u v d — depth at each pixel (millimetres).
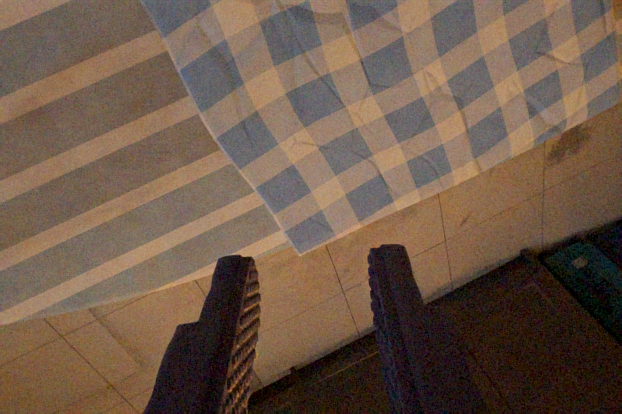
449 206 2029
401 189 546
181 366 137
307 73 438
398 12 436
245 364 158
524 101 540
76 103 387
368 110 480
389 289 163
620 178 2314
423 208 1985
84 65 375
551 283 2191
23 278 453
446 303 2308
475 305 2207
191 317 1882
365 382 2106
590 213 2382
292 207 512
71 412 1938
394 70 466
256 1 391
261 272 1879
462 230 2136
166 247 487
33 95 374
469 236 2173
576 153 2116
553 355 2006
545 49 512
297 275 1950
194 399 126
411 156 528
